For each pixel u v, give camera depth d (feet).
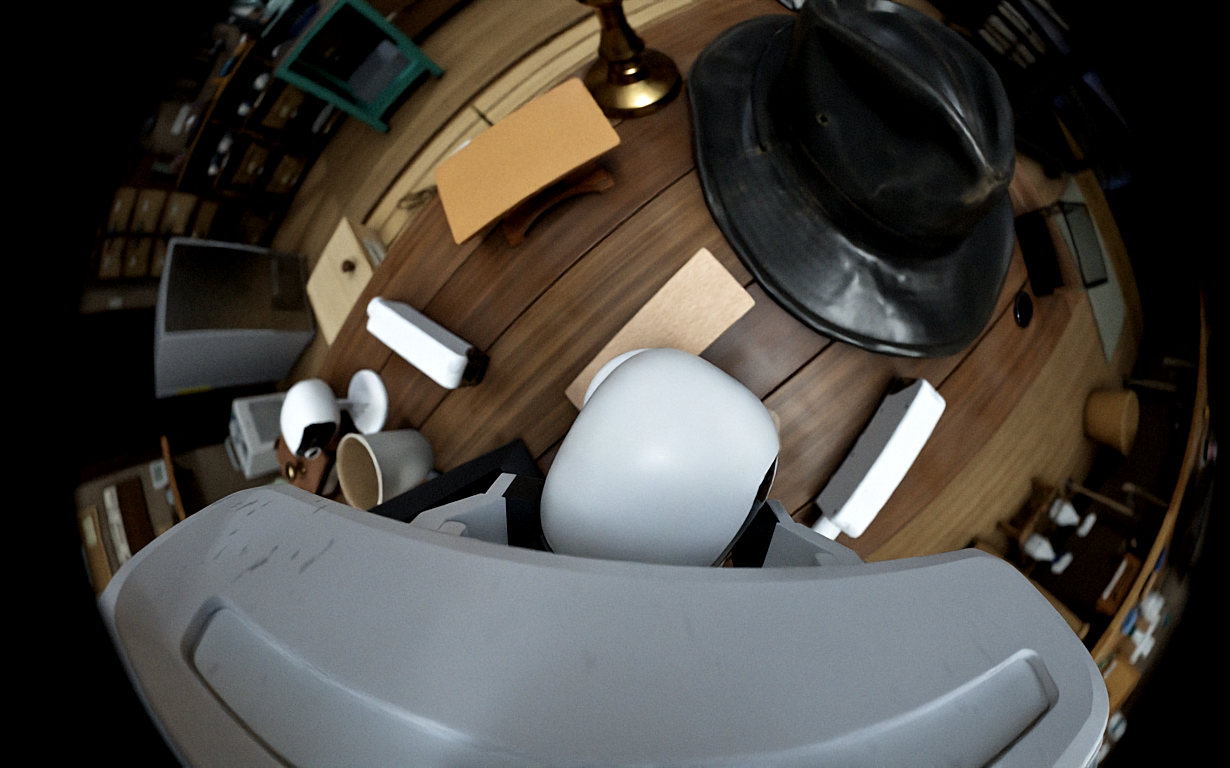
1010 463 2.738
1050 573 2.311
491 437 0.948
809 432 0.822
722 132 0.735
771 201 0.739
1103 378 2.153
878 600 0.166
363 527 0.172
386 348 0.972
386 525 0.183
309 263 3.801
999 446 2.752
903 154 0.437
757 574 0.195
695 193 0.782
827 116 0.493
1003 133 0.259
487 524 0.285
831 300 0.736
